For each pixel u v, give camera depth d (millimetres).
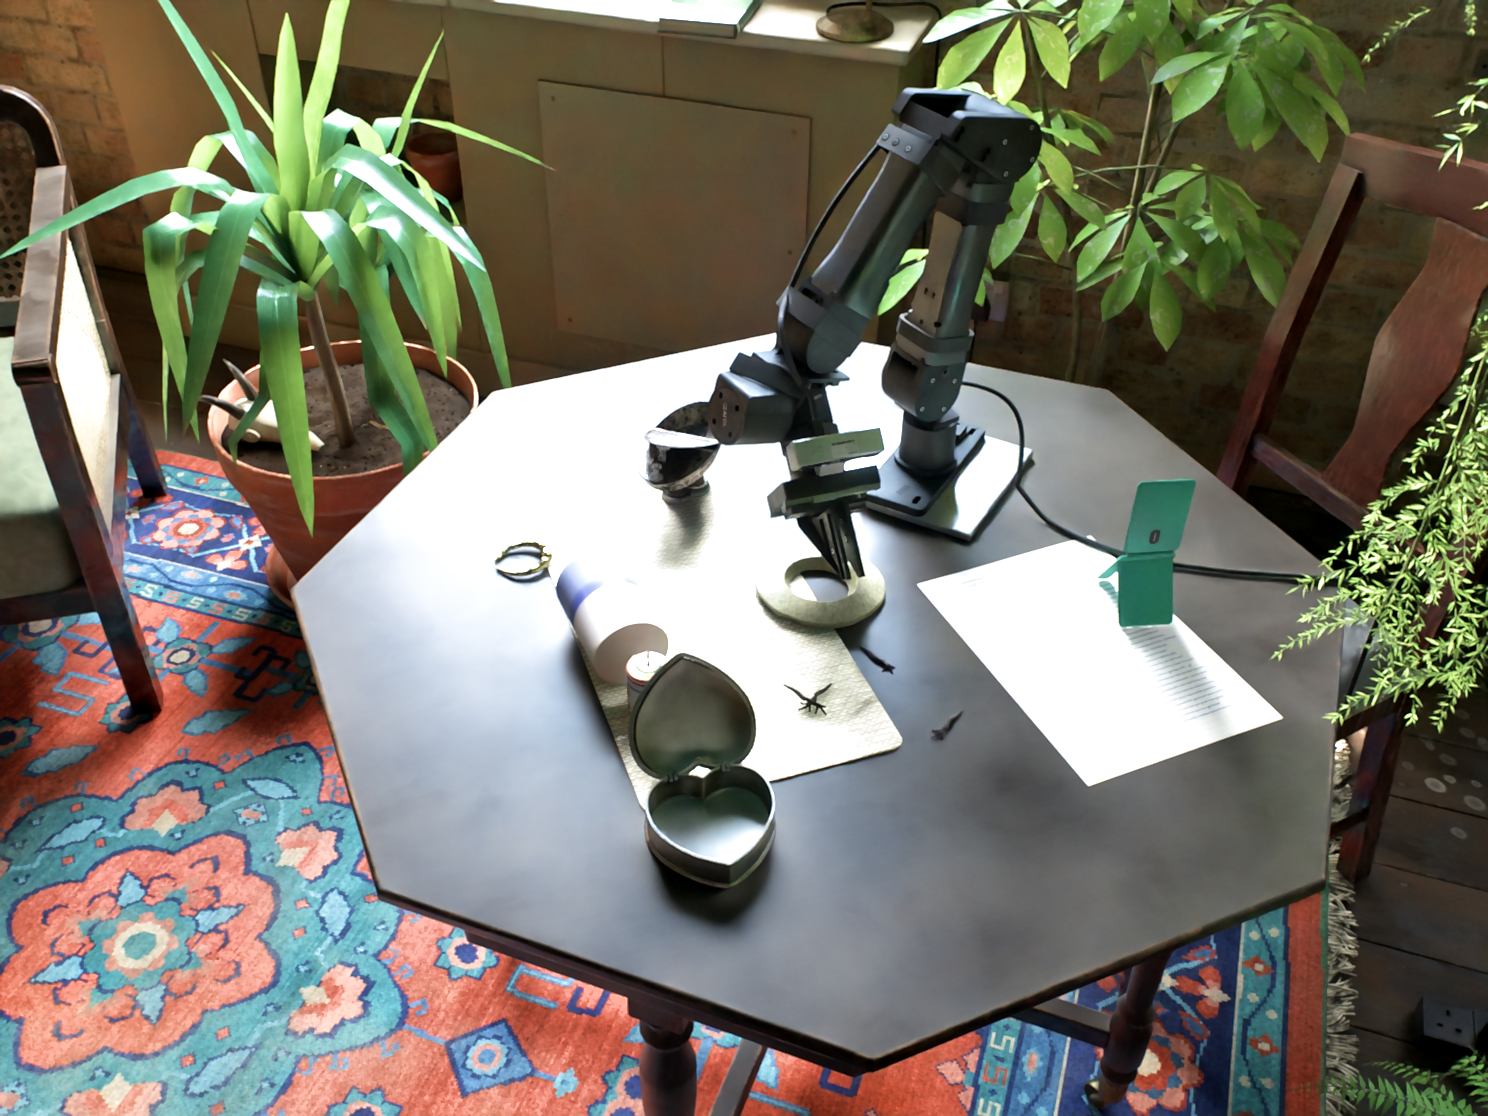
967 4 2465
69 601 2111
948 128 1266
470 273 2171
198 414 2999
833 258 1333
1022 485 1550
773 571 1398
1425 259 2461
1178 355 2714
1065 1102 1746
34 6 3139
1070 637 1348
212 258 1810
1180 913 1092
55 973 1882
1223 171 2483
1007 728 1250
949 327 1421
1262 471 2799
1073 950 1063
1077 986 1047
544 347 2947
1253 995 1872
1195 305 2645
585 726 1246
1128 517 1505
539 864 1123
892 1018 1015
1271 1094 1760
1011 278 2709
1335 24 2292
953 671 1308
